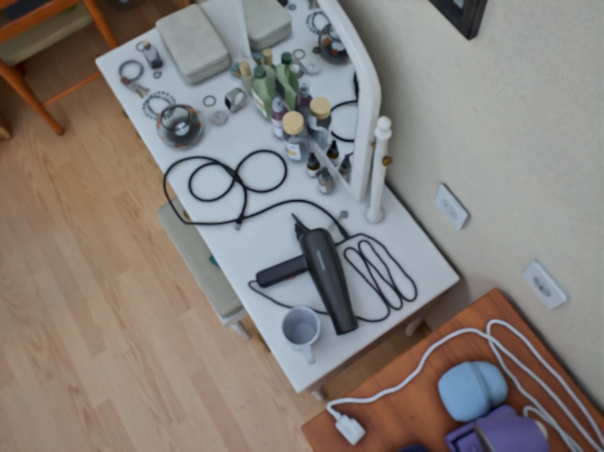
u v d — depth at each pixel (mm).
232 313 1704
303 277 1391
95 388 2036
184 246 1766
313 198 1476
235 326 1852
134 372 2053
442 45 911
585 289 932
